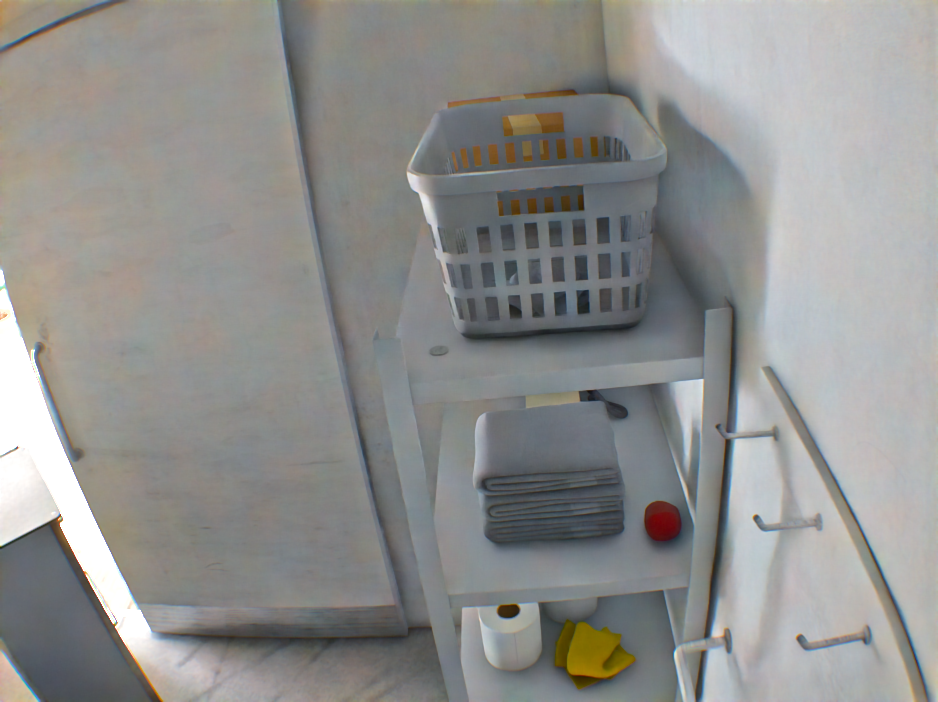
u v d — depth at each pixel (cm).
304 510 219.8
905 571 43.7
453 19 162.2
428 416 209.4
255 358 196.9
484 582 107.0
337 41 164.5
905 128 39.6
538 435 114.2
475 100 154.4
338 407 203.3
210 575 234.1
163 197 176.8
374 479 219.6
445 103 171.1
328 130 174.2
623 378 89.2
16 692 214.4
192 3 155.1
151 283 187.4
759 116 68.2
